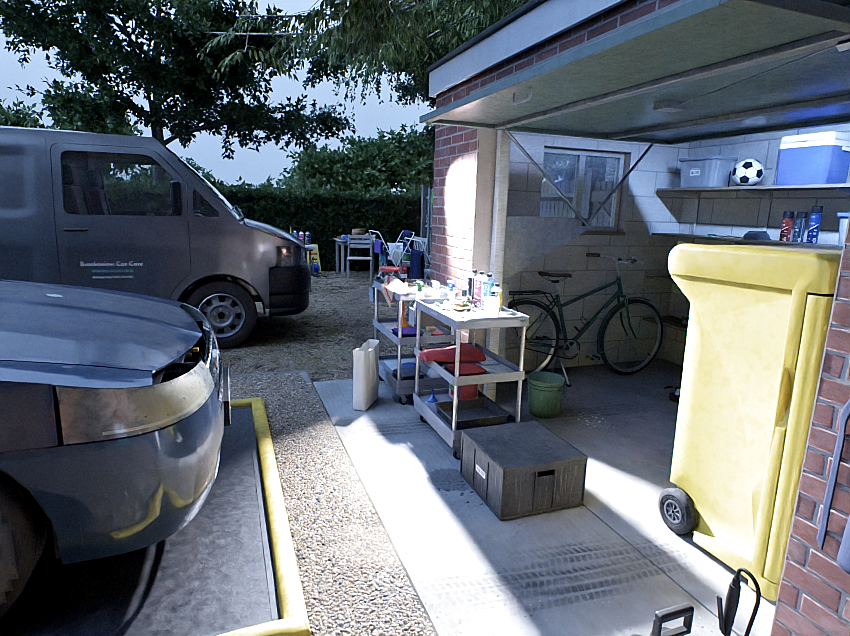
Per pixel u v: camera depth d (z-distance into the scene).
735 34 1.609
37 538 1.746
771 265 1.939
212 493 2.638
